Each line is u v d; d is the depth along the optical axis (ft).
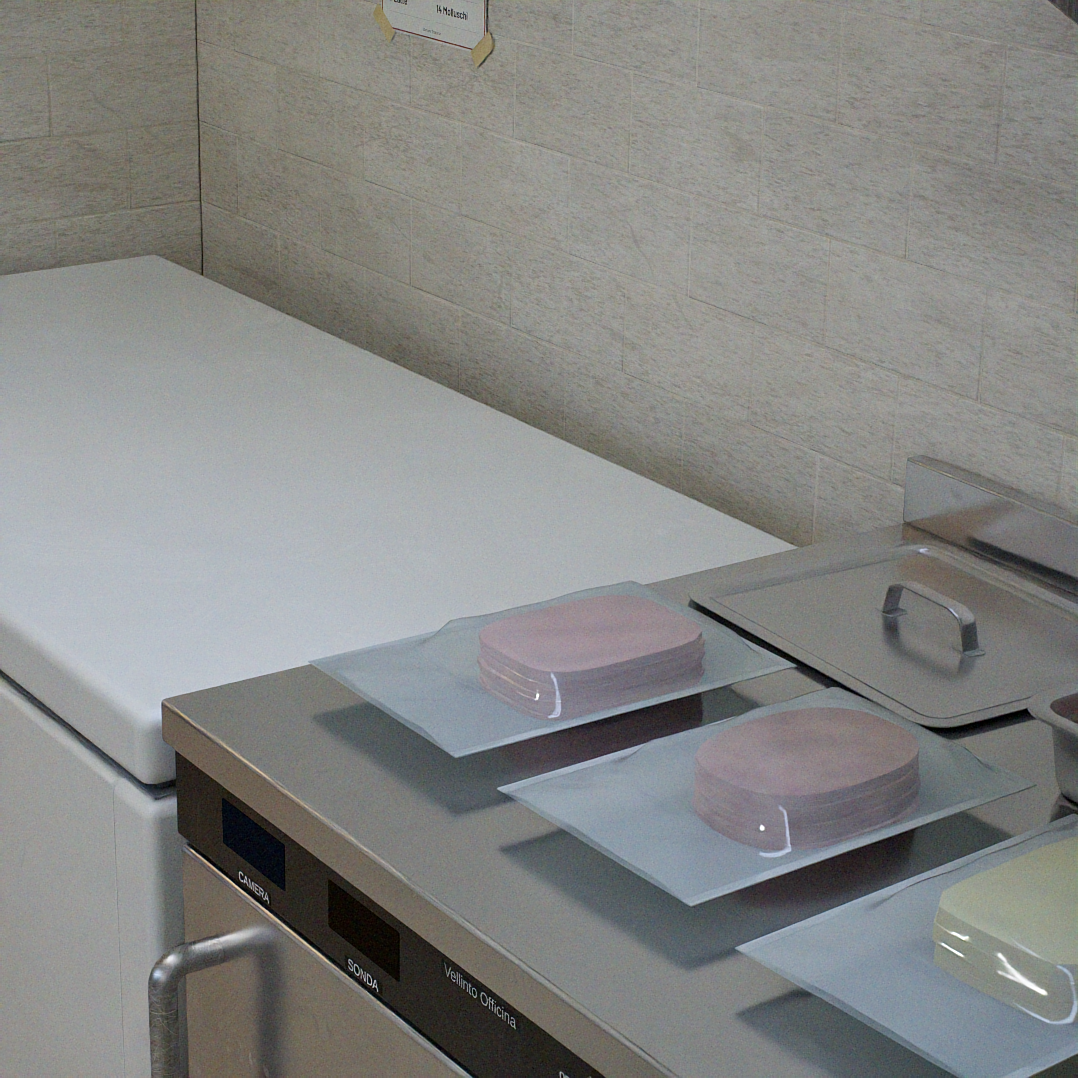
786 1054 4.874
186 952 6.339
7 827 7.372
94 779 6.791
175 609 7.124
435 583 7.340
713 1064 4.837
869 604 7.013
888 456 7.760
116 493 8.006
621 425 8.855
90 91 10.654
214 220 11.016
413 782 5.941
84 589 7.252
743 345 8.232
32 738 7.094
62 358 9.358
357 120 9.912
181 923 6.698
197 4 10.792
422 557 7.532
